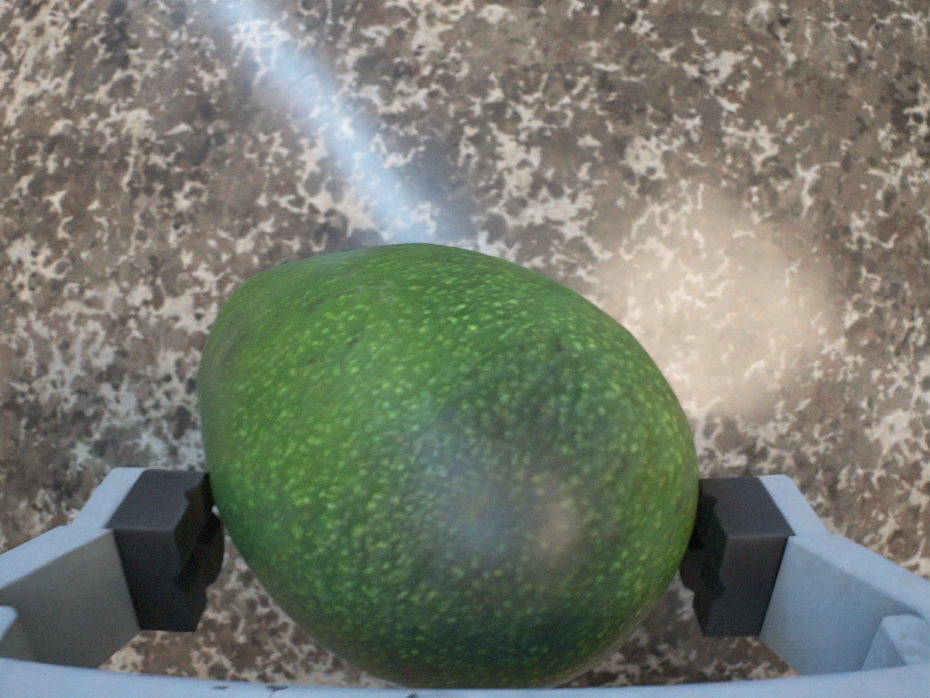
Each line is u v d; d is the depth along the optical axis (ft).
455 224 0.505
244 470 0.293
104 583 0.288
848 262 0.493
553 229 0.502
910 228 0.490
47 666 0.186
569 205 0.501
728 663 0.509
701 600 0.322
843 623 0.272
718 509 0.313
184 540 0.303
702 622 0.319
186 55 0.509
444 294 0.294
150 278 0.517
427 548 0.251
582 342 0.284
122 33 0.511
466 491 0.252
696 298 0.499
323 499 0.265
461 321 0.280
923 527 0.498
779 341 0.498
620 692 0.187
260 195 0.511
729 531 0.298
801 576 0.288
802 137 0.491
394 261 0.324
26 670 0.182
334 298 0.307
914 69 0.484
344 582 0.262
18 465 0.529
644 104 0.495
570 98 0.498
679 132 0.495
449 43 0.500
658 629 0.510
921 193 0.488
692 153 0.495
